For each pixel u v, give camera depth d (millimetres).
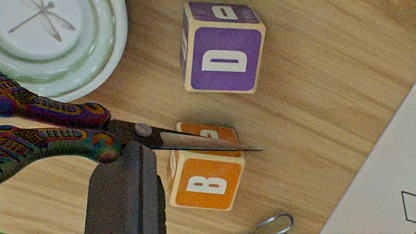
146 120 314
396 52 316
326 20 298
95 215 133
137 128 146
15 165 114
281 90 317
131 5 277
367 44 310
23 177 321
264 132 331
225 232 369
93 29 271
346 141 344
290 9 292
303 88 319
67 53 276
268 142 335
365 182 363
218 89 265
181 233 363
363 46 310
